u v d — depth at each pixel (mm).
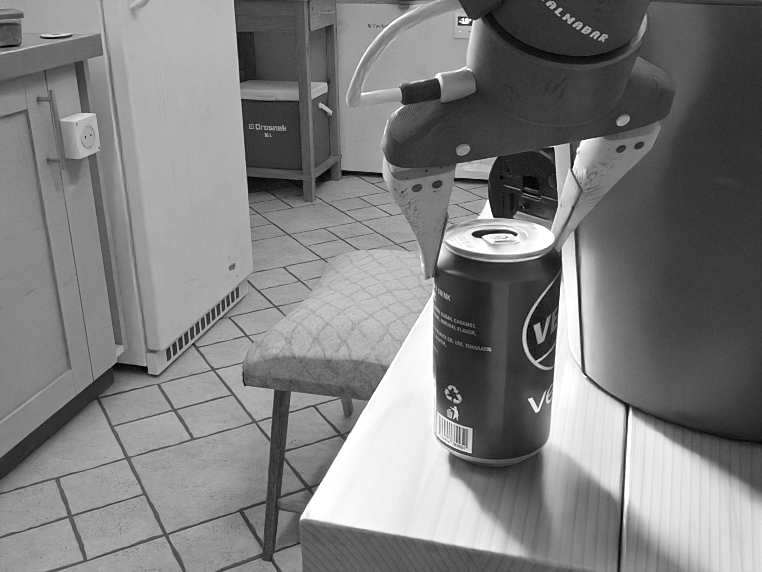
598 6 279
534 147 357
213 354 2475
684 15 382
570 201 416
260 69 4104
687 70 398
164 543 1721
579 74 299
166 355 2372
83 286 2024
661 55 404
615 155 383
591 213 482
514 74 307
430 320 627
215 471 1945
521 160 701
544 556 393
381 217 3613
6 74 1674
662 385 483
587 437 483
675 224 435
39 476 1935
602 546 398
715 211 419
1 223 1748
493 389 430
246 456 1999
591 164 390
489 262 410
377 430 492
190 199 2363
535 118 318
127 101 2048
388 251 1857
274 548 1685
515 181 715
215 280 2557
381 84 3969
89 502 1846
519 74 305
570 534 406
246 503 1836
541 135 352
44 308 1906
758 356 445
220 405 2212
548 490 438
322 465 1962
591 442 478
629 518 417
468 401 437
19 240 1805
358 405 2204
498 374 427
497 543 401
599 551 395
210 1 2363
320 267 3091
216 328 2634
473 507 426
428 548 404
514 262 410
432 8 297
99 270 2080
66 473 1945
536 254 412
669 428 490
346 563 421
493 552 396
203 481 1911
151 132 2139
